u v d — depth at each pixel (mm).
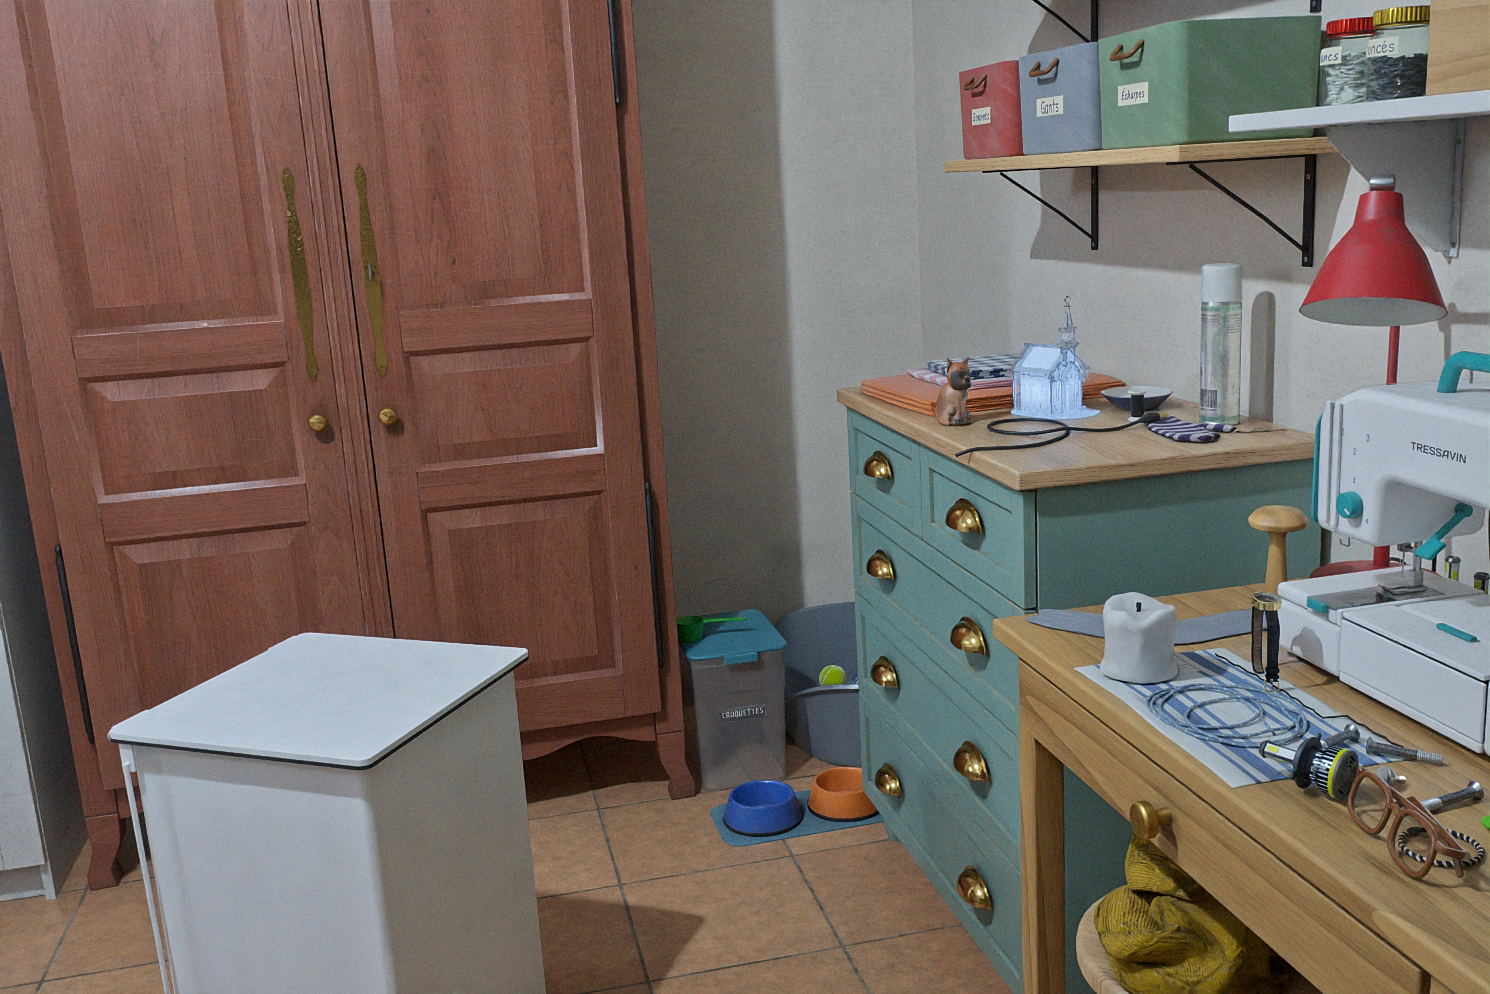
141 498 2479
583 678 2743
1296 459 1817
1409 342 1685
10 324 2392
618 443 2660
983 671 1973
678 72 3122
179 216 2399
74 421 2426
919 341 3388
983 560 1907
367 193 2461
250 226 2431
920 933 2314
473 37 2451
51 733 2682
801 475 3388
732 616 3057
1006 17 2715
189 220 2404
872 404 2292
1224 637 1472
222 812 1719
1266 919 1092
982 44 2842
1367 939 967
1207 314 1915
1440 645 1197
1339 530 1329
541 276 2564
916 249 3338
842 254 3298
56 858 2630
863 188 3277
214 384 2472
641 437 2693
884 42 3217
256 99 2387
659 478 2718
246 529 2535
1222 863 1149
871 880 2497
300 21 2375
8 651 2492
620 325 2614
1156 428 1919
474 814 1858
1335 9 1754
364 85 2423
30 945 2440
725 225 3218
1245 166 1981
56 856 2631
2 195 2327
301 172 2428
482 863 1880
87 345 2405
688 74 3128
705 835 2705
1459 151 1565
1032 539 1767
